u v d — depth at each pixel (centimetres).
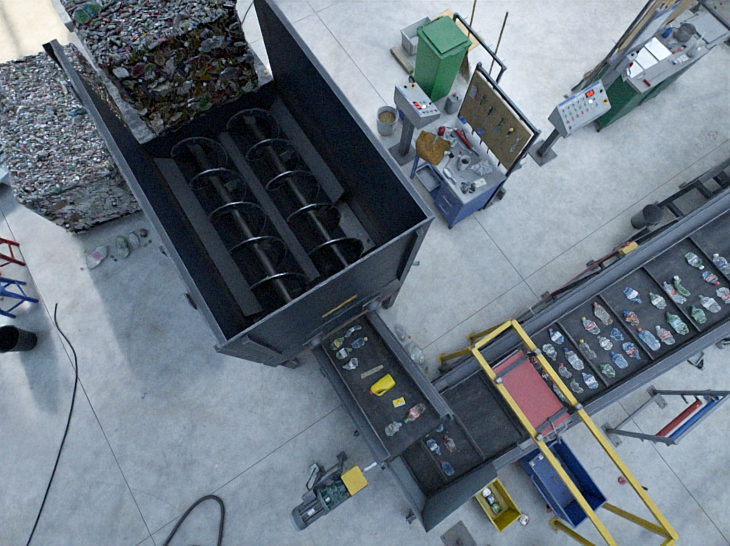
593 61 593.2
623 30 612.1
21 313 460.1
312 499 333.9
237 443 430.7
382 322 413.7
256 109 385.0
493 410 382.2
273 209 385.8
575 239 512.2
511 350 381.7
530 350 348.4
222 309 267.4
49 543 398.8
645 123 566.0
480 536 414.9
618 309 360.1
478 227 511.7
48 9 581.8
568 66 588.9
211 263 339.9
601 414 453.4
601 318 363.2
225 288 331.6
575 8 620.7
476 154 441.0
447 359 435.0
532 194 527.8
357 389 380.1
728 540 422.6
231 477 421.4
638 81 480.0
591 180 537.1
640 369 347.7
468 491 340.8
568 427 363.1
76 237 487.8
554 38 602.6
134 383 443.7
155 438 429.0
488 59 586.9
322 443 433.9
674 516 427.1
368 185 308.0
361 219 389.8
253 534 407.7
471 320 477.8
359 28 593.8
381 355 395.1
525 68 584.9
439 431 394.2
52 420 430.1
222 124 397.4
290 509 415.2
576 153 547.9
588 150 550.0
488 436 381.8
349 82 566.3
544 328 363.9
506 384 348.5
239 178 383.3
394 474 349.0
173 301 470.6
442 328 473.8
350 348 404.7
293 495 418.9
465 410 389.0
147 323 462.4
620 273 359.0
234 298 346.1
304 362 456.9
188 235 313.7
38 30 570.8
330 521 413.5
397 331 470.8
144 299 470.0
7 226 488.4
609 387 354.0
